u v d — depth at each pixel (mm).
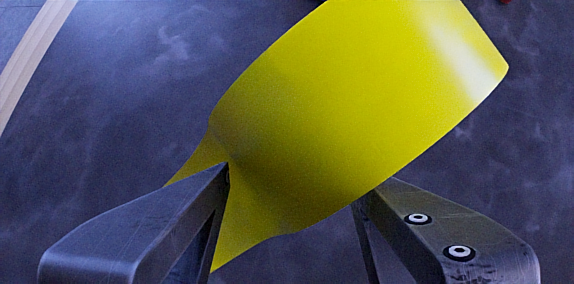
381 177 104
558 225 295
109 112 391
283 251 317
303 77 105
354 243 313
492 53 114
